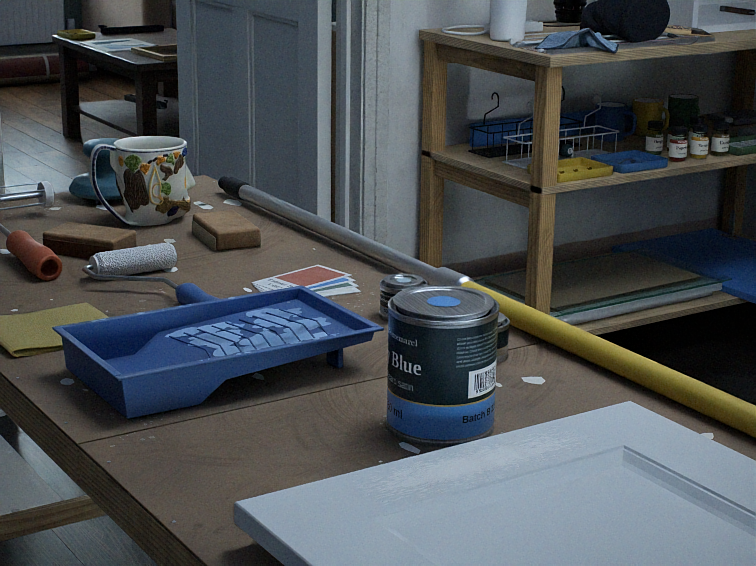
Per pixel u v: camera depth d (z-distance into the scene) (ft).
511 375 4.738
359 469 4.018
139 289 5.568
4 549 8.607
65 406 4.425
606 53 10.579
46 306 5.352
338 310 4.913
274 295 5.081
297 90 12.269
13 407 4.635
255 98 13.000
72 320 5.150
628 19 10.875
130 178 6.328
